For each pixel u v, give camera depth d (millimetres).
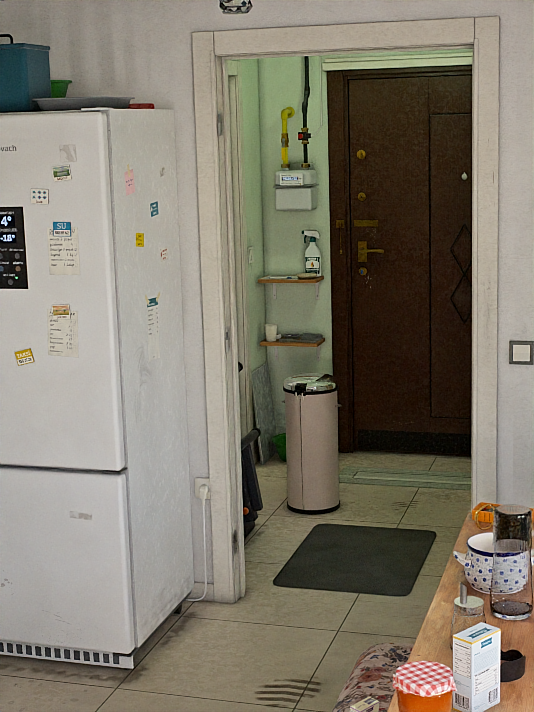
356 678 2985
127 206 3834
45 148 3693
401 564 4915
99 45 4323
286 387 5548
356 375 6539
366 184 6325
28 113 3763
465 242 6235
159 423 4150
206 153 4271
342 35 4055
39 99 3774
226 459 4470
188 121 4282
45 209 3732
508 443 4173
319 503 5589
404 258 6342
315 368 6595
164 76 4275
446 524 5405
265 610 4507
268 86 6371
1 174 3753
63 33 4353
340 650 4146
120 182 3776
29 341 3836
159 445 4155
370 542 5184
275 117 6392
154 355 4086
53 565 3969
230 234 4376
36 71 3896
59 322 3792
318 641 4223
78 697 3857
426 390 6444
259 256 6474
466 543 2475
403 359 6447
